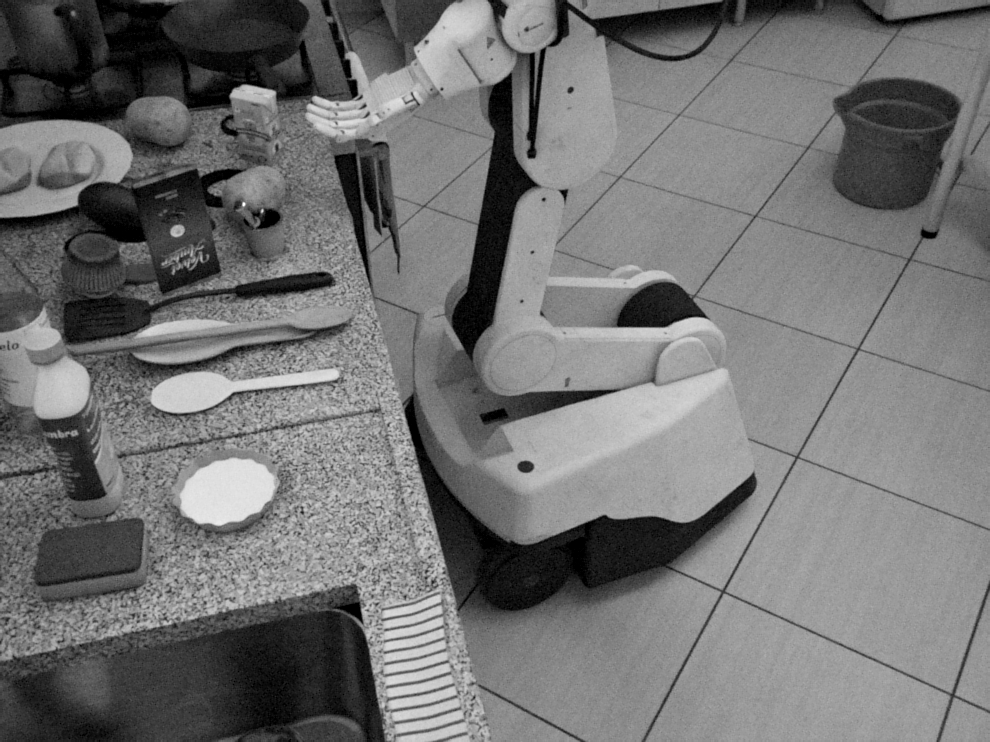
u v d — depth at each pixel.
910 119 3.237
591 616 2.149
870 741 1.961
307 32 2.061
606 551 2.088
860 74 3.759
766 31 4.011
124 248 1.526
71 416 1.072
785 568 2.234
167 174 1.351
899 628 2.131
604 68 1.626
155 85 1.911
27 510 1.179
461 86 1.496
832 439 2.499
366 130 1.461
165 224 1.386
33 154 1.690
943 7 3.957
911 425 2.531
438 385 2.196
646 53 1.447
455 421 2.093
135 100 1.845
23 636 1.063
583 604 2.170
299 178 1.657
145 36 2.055
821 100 3.637
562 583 2.139
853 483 2.401
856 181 3.155
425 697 1.005
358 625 1.104
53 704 1.101
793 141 3.454
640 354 2.045
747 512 2.342
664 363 2.045
